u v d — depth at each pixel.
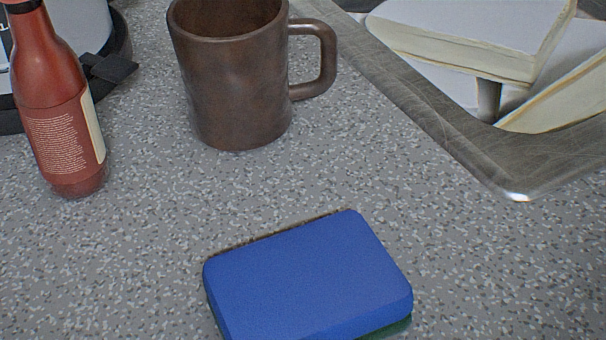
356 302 0.382
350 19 0.651
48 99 0.451
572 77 0.562
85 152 0.484
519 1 0.737
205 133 0.526
